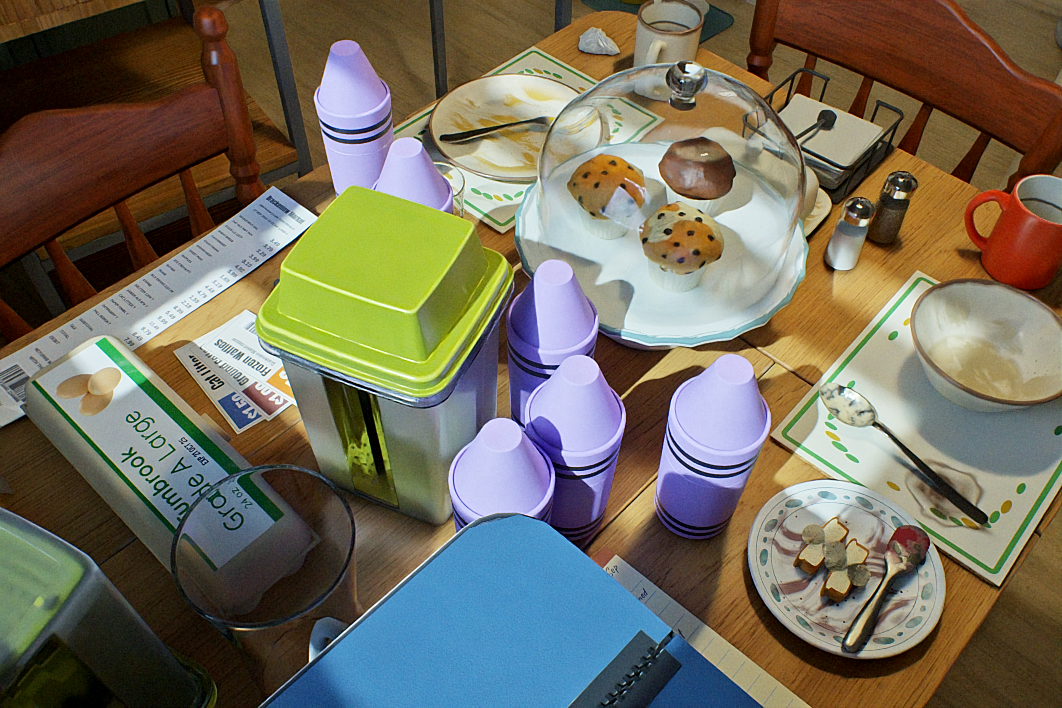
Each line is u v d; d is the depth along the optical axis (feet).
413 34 8.668
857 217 3.178
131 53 5.682
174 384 2.987
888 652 2.430
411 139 2.756
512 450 2.079
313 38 8.589
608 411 2.282
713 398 2.247
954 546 2.667
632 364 3.082
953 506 2.750
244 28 8.667
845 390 2.968
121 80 5.508
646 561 2.634
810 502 2.727
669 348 3.116
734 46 8.665
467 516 2.186
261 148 5.142
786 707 2.364
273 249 3.348
